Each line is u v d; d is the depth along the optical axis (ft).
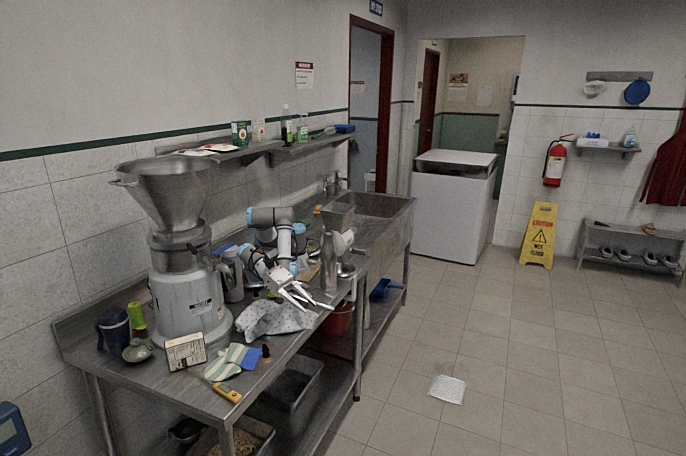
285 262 4.573
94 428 4.631
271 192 7.231
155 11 4.505
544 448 6.347
